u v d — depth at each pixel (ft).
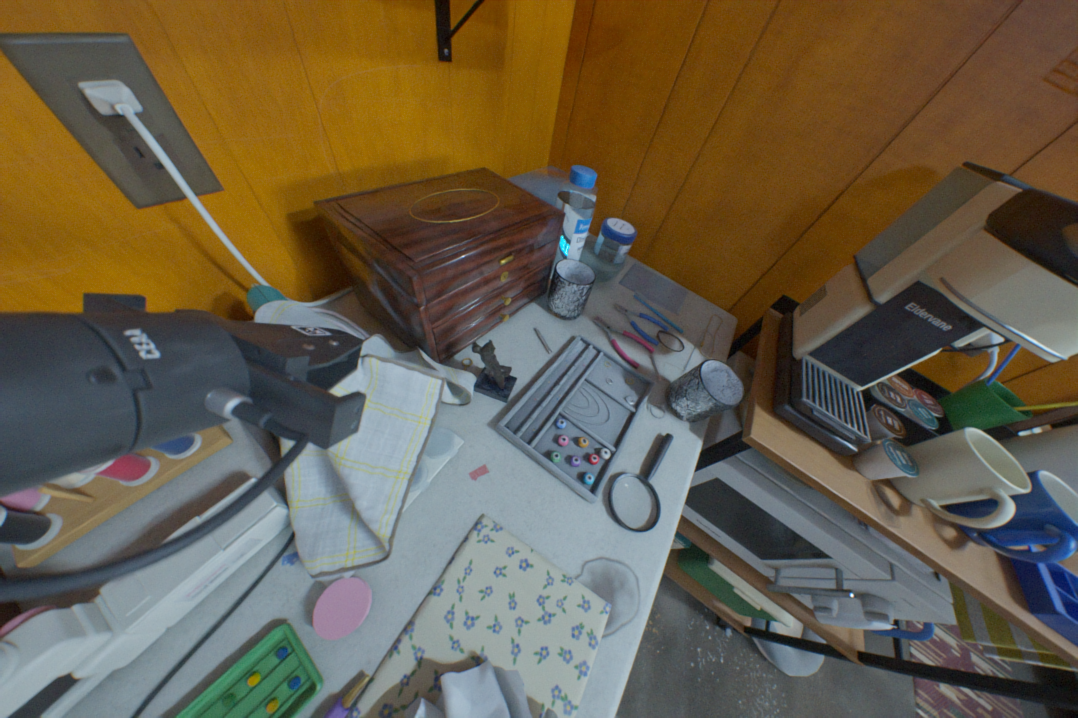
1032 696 1.085
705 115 1.525
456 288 0.977
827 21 1.109
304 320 0.797
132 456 0.697
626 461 1.158
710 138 1.574
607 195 2.103
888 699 2.764
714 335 1.840
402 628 0.717
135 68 0.594
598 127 1.858
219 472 0.816
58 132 0.561
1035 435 1.222
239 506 0.270
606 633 0.808
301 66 0.843
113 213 0.699
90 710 0.504
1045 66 0.878
